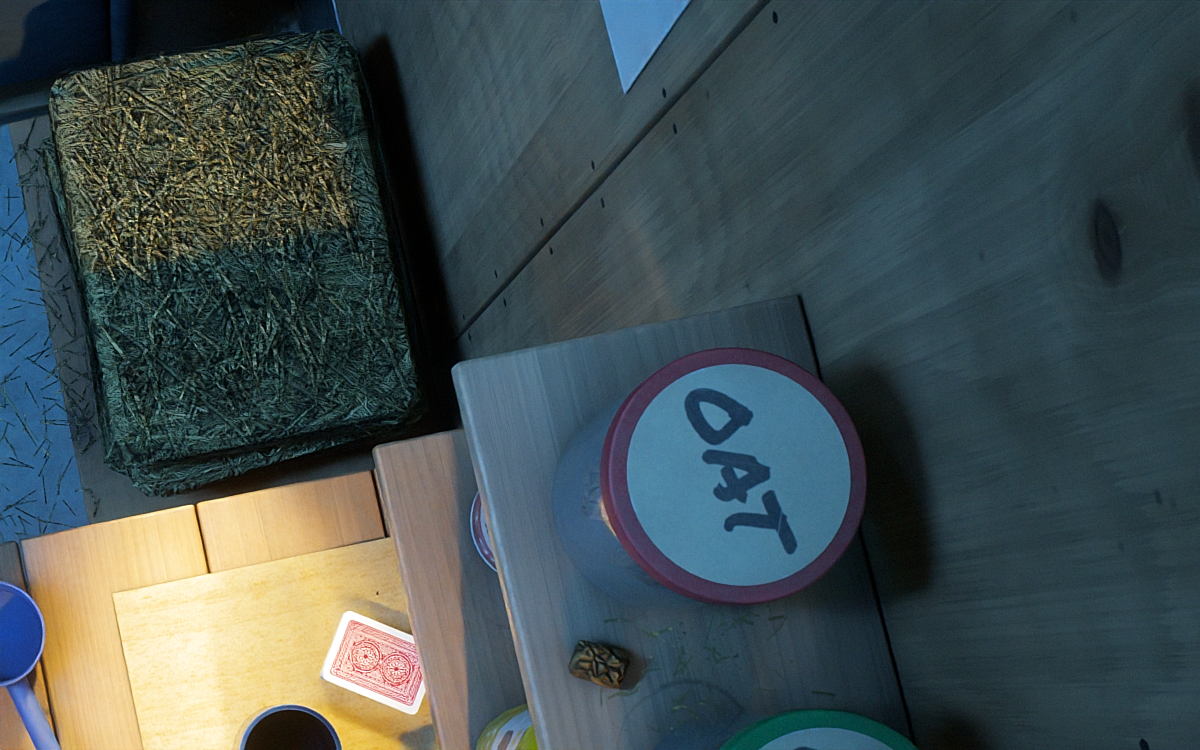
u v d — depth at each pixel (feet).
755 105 3.841
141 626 5.924
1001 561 3.186
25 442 8.986
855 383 3.627
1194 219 2.471
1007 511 3.131
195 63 6.912
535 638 3.704
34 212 7.623
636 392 3.299
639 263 4.782
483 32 5.840
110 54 8.066
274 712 5.860
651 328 3.785
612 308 5.088
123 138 6.849
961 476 3.269
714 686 3.690
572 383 3.771
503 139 5.862
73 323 7.557
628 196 4.763
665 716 3.682
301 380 6.751
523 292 6.001
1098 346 2.759
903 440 3.468
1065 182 2.759
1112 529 2.820
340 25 8.191
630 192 4.741
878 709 3.682
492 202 6.160
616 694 3.688
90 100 6.891
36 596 5.946
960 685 3.436
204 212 6.821
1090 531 2.884
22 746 5.883
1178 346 2.563
